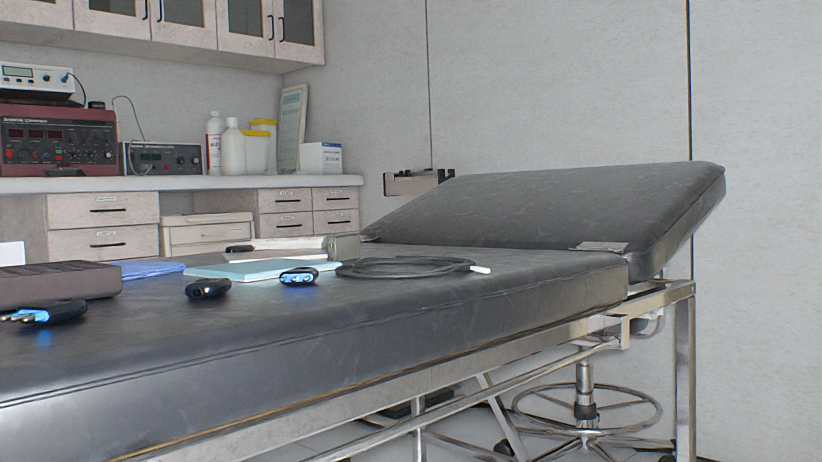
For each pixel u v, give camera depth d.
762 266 1.704
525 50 2.180
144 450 0.461
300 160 2.770
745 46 1.695
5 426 0.386
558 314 0.836
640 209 1.149
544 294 0.810
